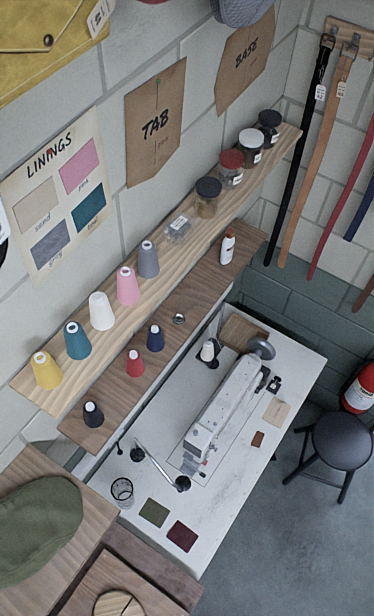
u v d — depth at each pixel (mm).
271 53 1349
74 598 1579
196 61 1033
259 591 2434
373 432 2888
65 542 1117
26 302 950
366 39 1313
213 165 1402
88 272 1099
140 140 997
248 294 2530
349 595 2441
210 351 1935
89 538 1161
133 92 895
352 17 1311
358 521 2626
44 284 972
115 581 1609
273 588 2443
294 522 2610
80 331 1007
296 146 1642
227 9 831
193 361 2217
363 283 2005
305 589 2447
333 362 2544
